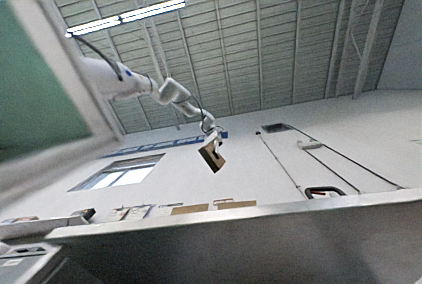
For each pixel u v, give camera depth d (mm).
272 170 1653
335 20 4010
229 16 4010
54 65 183
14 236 1369
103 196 1806
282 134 2637
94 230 398
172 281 528
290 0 3826
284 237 380
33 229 1308
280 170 1625
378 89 4780
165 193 1624
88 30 2284
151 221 390
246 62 4562
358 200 333
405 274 474
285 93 4966
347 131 2246
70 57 205
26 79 220
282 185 1394
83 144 204
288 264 452
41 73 182
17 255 507
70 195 1986
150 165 2579
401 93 3780
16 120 252
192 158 2384
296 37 4193
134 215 1339
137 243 404
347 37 4038
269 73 4704
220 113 5375
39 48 170
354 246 396
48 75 183
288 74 4711
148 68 4684
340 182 1291
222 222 352
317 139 2180
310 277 495
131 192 1772
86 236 391
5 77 219
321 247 401
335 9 3900
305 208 339
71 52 205
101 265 473
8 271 457
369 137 1945
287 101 5129
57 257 388
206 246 407
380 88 4713
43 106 239
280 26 4117
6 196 131
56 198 1980
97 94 237
